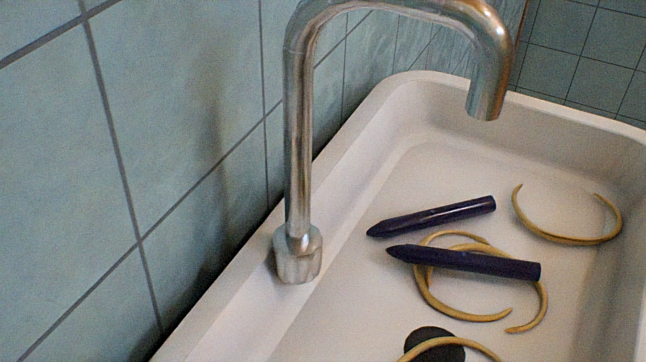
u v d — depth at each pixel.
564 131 0.433
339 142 0.399
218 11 0.264
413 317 0.346
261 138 0.342
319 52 0.376
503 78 0.214
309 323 0.341
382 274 0.369
